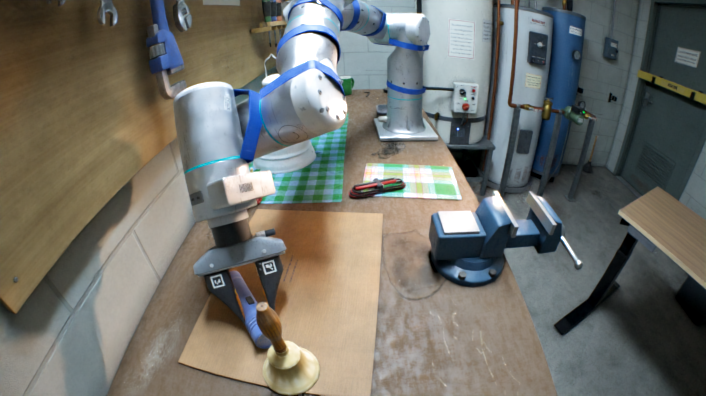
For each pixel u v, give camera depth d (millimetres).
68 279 293
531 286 1515
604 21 1818
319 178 841
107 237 390
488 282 501
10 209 191
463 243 495
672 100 1575
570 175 2566
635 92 2012
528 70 1784
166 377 361
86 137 319
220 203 364
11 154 190
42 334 226
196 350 406
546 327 1269
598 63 2082
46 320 238
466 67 1767
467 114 1920
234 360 397
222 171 384
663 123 1745
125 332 402
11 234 192
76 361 274
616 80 2134
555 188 2370
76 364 272
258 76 1103
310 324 456
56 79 242
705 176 1275
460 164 2773
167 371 370
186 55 578
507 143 2163
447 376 368
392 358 403
